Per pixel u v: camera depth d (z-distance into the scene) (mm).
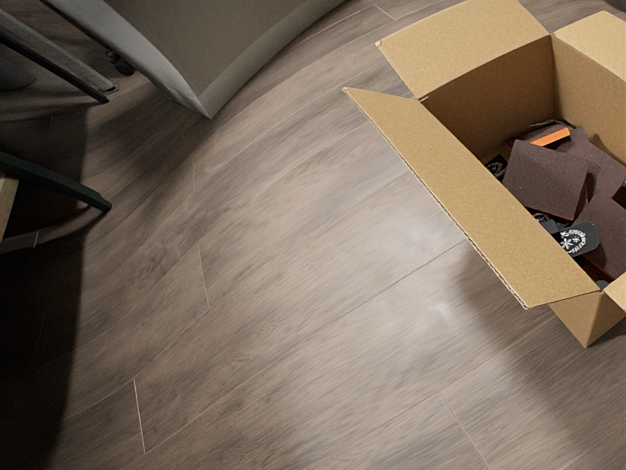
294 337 700
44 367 743
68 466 629
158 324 752
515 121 774
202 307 752
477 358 651
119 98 1317
